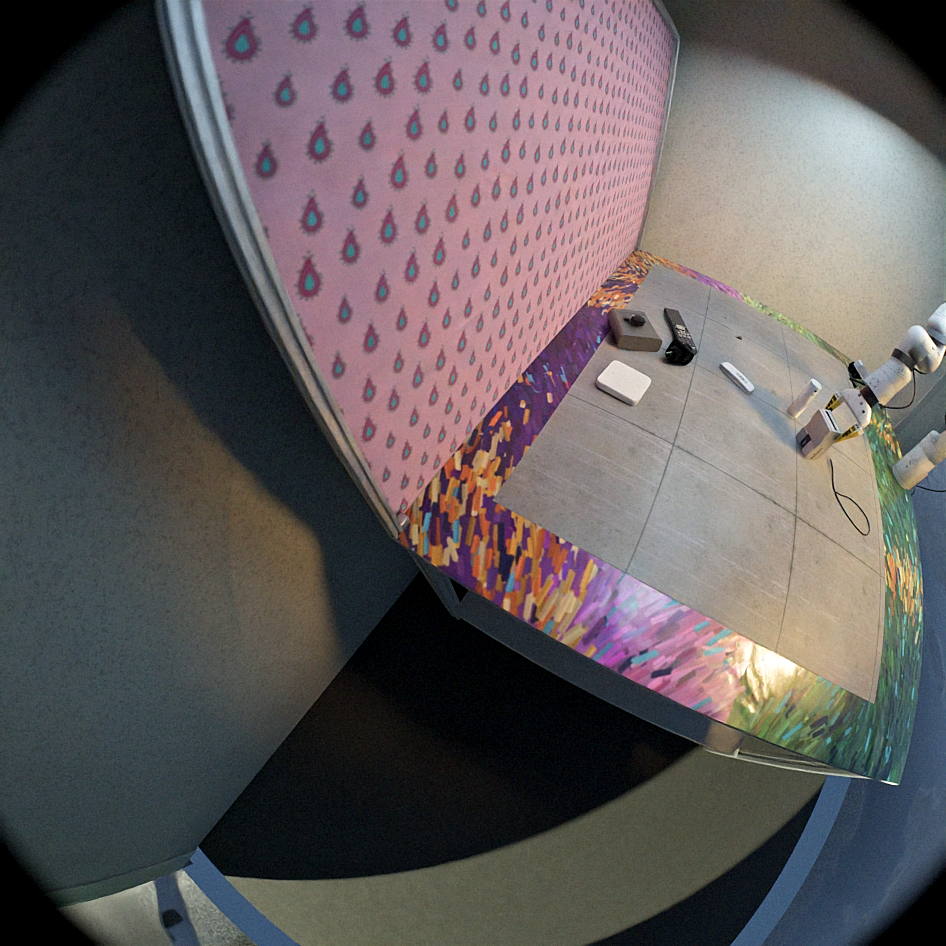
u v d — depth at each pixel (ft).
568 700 3.694
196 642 1.617
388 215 0.813
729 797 2.651
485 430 2.173
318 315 0.823
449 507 1.892
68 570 0.759
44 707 0.565
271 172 0.469
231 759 2.362
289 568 2.227
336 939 1.613
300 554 2.276
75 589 0.800
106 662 0.990
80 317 0.548
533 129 1.035
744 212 2.812
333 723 3.521
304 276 0.715
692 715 2.816
